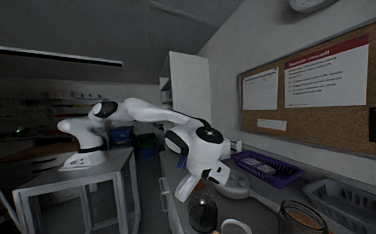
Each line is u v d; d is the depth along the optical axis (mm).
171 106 1715
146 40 1026
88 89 2304
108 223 863
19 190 438
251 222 302
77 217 1024
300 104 472
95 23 817
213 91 1071
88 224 823
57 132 1773
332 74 385
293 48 486
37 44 1034
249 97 698
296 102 484
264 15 583
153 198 1216
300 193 396
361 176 358
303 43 455
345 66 359
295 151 513
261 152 650
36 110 2022
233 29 779
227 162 645
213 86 1064
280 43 529
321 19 405
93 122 631
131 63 1506
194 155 254
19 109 1939
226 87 899
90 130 620
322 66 405
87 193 812
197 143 234
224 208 347
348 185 356
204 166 266
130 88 2616
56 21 787
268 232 276
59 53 1198
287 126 525
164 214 1023
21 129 1698
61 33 905
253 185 446
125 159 685
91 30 884
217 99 1024
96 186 1370
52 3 659
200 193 413
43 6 675
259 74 625
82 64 1483
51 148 1354
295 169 473
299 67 464
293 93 491
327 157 422
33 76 1869
